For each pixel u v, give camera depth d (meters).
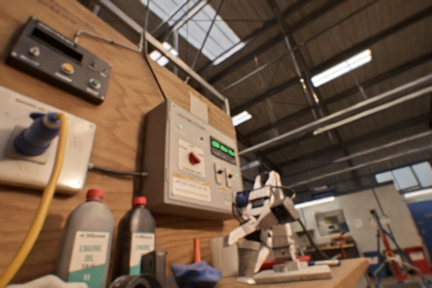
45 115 0.414
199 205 0.781
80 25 0.796
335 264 0.659
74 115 0.662
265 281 0.477
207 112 1.354
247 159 9.287
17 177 0.462
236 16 5.232
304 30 5.831
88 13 0.848
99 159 0.679
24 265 0.455
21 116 0.506
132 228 0.533
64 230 0.442
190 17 4.814
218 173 0.931
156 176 0.723
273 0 4.486
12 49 0.547
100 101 0.720
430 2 5.150
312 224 7.480
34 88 0.595
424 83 3.191
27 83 0.584
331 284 0.369
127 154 0.771
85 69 0.705
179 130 0.834
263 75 7.070
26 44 0.579
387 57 6.486
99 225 0.471
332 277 0.451
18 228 0.469
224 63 6.668
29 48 0.582
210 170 0.910
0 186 0.468
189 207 0.743
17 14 0.620
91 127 0.642
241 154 4.803
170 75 1.166
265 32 5.594
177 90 1.170
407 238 5.874
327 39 6.052
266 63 6.675
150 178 0.741
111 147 0.728
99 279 0.432
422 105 8.179
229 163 1.063
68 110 0.652
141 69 0.991
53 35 0.653
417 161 8.577
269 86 7.414
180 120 0.862
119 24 4.869
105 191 0.659
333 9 5.398
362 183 9.629
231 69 6.711
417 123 9.048
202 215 0.892
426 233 7.710
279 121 8.869
